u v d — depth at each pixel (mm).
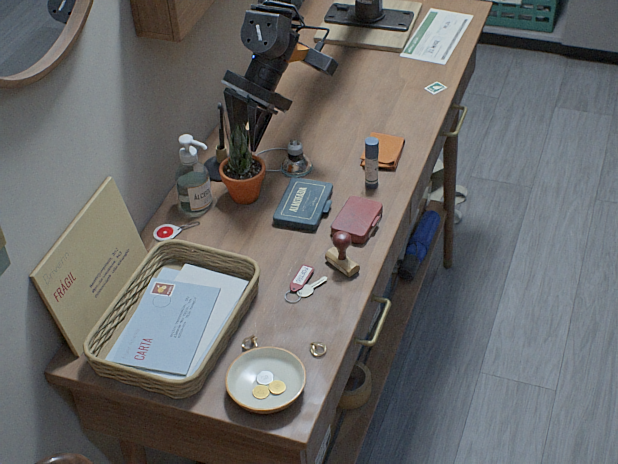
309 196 1636
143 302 1466
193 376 1320
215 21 1741
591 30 3243
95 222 1433
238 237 1593
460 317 2510
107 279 1467
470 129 3115
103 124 1429
